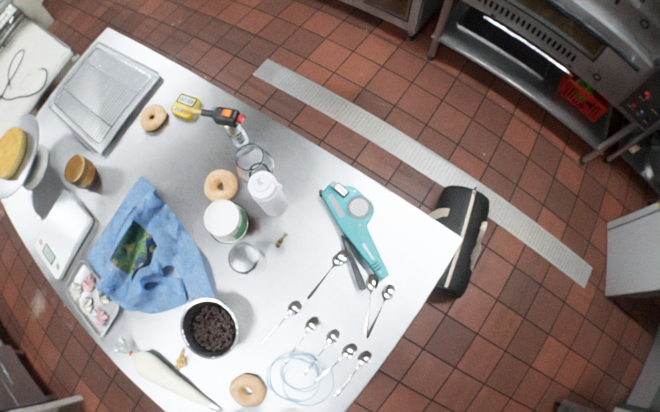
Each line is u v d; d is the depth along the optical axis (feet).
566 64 4.347
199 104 3.004
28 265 5.589
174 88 3.090
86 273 2.641
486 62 5.688
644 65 2.977
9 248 5.687
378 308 2.565
